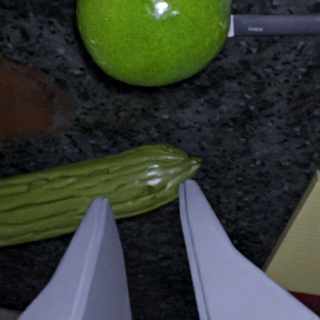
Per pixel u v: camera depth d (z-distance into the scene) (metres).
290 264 0.512
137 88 0.405
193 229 0.130
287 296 0.108
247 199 0.473
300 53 0.379
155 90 0.406
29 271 0.557
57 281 0.124
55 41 0.383
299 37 0.371
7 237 0.449
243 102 0.408
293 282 0.529
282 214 0.483
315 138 0.427
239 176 0.457
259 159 0.443
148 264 0.539
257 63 0.386
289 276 0.523
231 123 0.422
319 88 0.397
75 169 0.435
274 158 0.442
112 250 0.143
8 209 0.441
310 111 0.410
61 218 0.434
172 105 0.414
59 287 0.122
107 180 0.426
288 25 0.357
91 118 0.426
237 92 0.403
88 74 0.400
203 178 0.460
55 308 0.117
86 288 0.122
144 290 0.567
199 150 0.441
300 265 0.512
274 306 0.107
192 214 0.135
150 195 0.423
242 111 0.414
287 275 0.522
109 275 0.136
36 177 0.443
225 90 0.402
